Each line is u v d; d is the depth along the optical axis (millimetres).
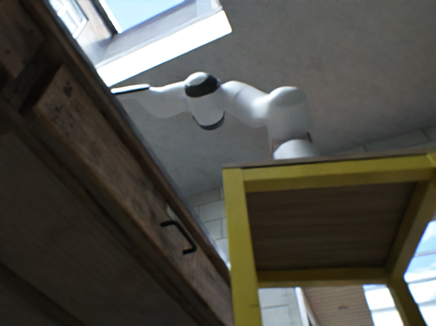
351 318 4643
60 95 588
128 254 780
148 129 2852
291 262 859
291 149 890
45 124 547
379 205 714
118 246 763
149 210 748
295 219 757
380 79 2452
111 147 685
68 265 824
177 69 2497
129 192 693
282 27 2263
